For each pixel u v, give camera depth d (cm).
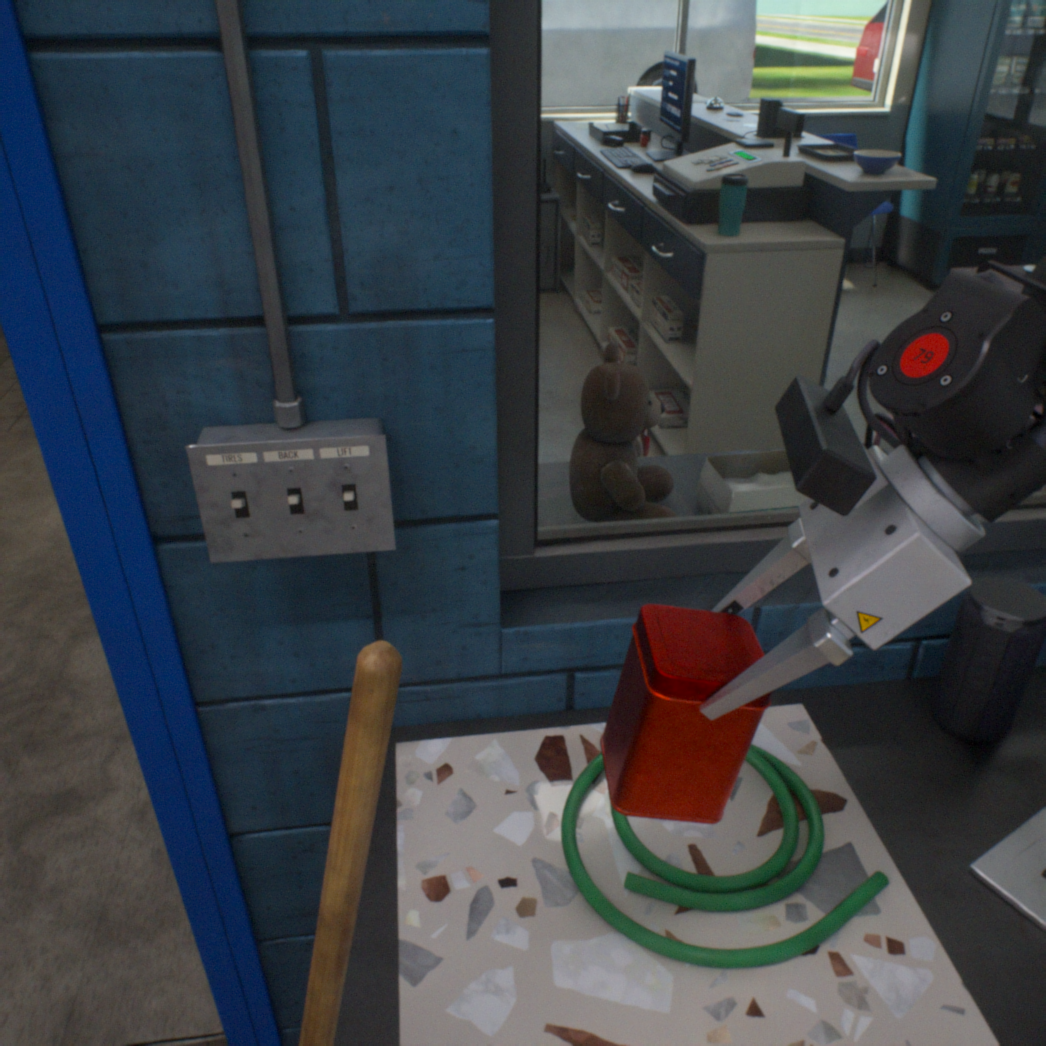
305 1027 58.4
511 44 71.0
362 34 63.4
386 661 43.5
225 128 65.2
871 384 43.9
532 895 79.2
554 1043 68.2
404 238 71.0
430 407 78.7
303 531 77.6
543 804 88.0
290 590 86.7
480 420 80.0
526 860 82.4
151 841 190.7
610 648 95.9
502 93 72.8
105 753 212.6
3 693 230.7
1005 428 42.1
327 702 94.6
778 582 57.4
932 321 42.6
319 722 95.9
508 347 84.1
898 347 43.5
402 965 73.6
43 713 224.3
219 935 109.9
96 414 73.8
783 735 96.0
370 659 43.4
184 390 75.0
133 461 77.7
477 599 90.2
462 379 77.7
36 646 247.1
